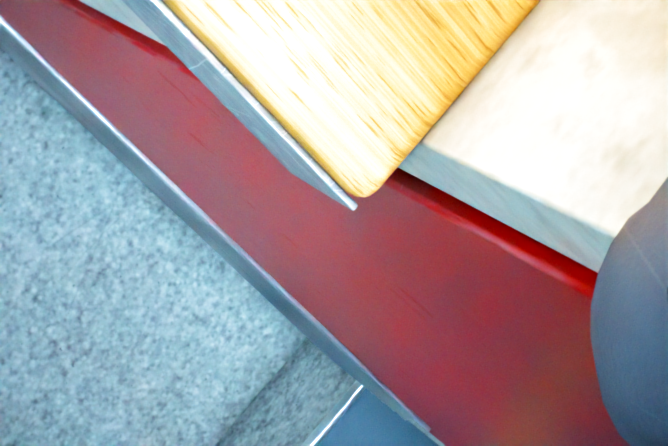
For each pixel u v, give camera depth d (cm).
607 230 21.5
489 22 25.7
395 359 71.2
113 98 67.8
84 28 50.7
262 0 23.7
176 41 24.8
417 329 50.8
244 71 24.0
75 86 82.1
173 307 124.1
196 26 23.5
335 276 57.7
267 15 23.8
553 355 32.6
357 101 25.0
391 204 32.0
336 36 24.5
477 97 25.8
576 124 23.5
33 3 57.8
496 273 29.3
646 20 24.0
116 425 124.6
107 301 121.1
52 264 118.1
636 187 21.6
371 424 117.9
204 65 24.7
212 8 23.3
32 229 116.5
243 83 24.3
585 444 42.0
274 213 54.8
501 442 64.9
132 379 124.1
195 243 123.4
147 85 50.7
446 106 25.9
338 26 24.4
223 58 23.9
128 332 122.8
